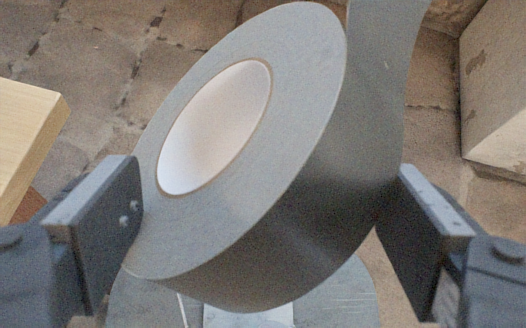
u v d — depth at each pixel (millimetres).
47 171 1014
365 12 100
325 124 76
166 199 105
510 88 1030
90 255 75
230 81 129
